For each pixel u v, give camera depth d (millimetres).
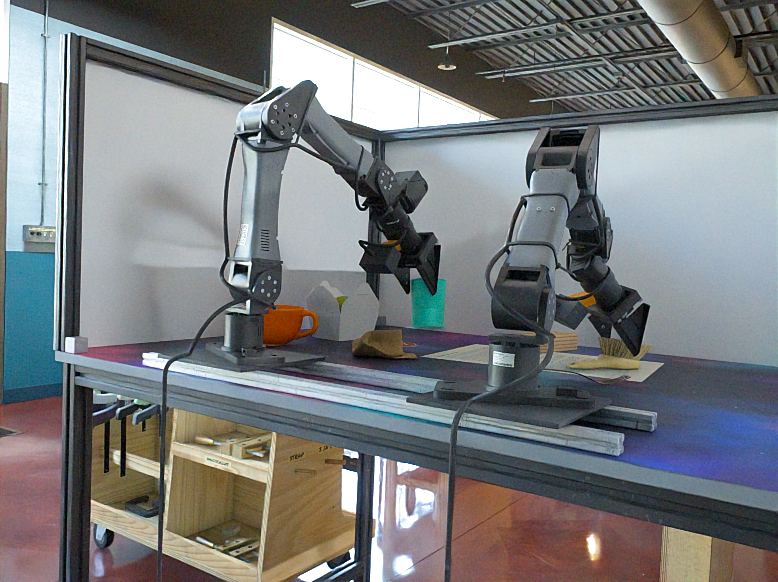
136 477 2679
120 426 2607
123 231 1347
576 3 8057
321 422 902
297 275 1772
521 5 8189
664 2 5240
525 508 3140
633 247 1611
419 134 1908
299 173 1755
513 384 724
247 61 6447
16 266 4809
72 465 1237
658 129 1576
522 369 802
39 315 4964
